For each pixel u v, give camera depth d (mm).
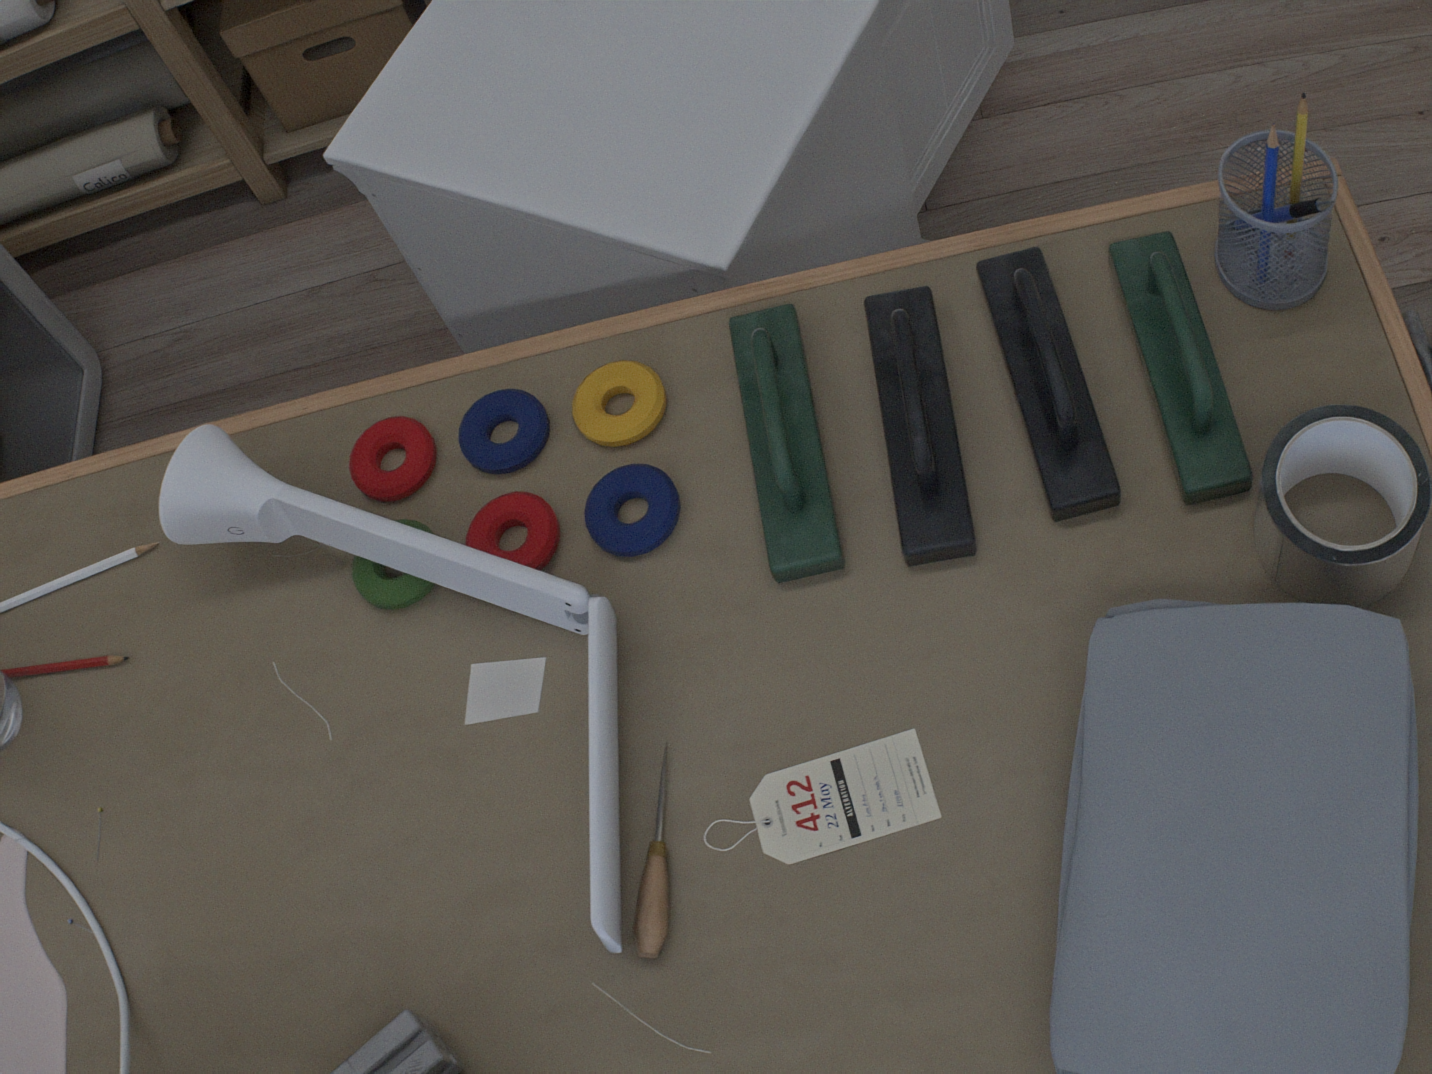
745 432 1164
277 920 1079
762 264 1741
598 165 1674
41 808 1155
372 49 2390
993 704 1041
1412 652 992
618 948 999
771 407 1089
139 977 1080
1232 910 886
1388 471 1012
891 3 1889
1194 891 896
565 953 1029
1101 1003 881
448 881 1066
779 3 1723
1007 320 1133
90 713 1181
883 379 1133
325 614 1173
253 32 2310
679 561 1131
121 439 2454
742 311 1208
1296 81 2284
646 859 1045
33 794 1162
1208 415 1046
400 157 1741
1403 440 982
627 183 1656
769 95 1668
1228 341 1114
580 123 1705
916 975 977
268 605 1187
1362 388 1077
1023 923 976
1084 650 1043
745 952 1006
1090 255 1167
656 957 1008
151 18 2200
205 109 2383
